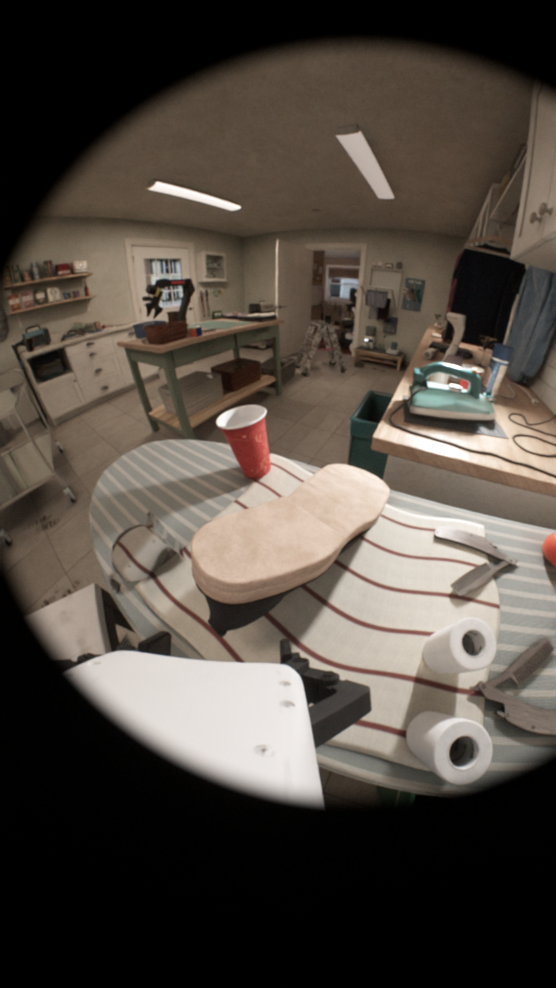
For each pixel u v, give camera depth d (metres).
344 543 0.207
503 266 1.187
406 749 0.097
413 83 0.517
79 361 1.675
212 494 0.322
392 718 0.121
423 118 0.761
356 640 0.184
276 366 2.485
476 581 0.239
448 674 0.154
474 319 1.424
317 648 0.173
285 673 0.072
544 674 0.137
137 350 1.313
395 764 0.086
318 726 0.051
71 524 0.846
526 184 0.500
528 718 0.102
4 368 1.050
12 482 0.679
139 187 1.220
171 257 2.709
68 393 1.626
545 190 0.375
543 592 0.222
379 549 0.282
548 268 0.634
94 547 0.195
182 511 0.284
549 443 0.554
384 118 0.807
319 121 0.854
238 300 4.468
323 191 1.955
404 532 0.308
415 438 0.516
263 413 0.353
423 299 3.603
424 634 0.191
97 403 2.039
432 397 0.571
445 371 0.563
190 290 1.370
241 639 0.167
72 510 0.920
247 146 1.050
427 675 0.155
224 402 1.972
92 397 1.920
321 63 0.424
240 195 1.923
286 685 0.062
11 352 1.093
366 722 0.118
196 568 0.117
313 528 0.196
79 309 1.741
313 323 3.246
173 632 0.153
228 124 0.774
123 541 0.166
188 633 0.157
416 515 0.336
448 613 0.211
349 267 6.781
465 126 0.751
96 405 2.025
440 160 1.164
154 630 0.147
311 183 1.761
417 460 0.497
